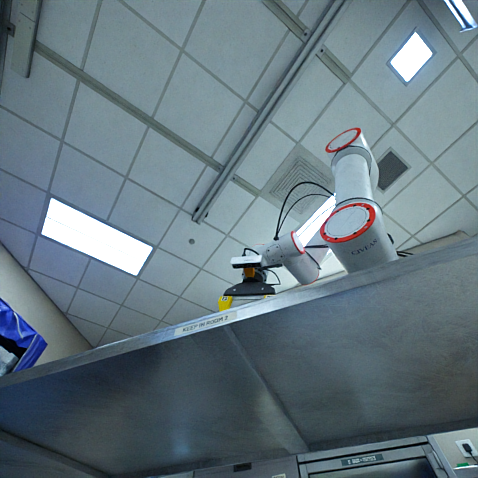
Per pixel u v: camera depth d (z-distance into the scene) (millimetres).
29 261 2980
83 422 604
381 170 2411
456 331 418
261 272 722
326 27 1752
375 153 2315
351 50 1883
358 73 1965
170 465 794
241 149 2185
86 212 2621
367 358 461
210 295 3347
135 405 557
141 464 785
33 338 2216
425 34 1835
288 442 646
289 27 1795
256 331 412
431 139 2252
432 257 320
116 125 2157
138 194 2519
